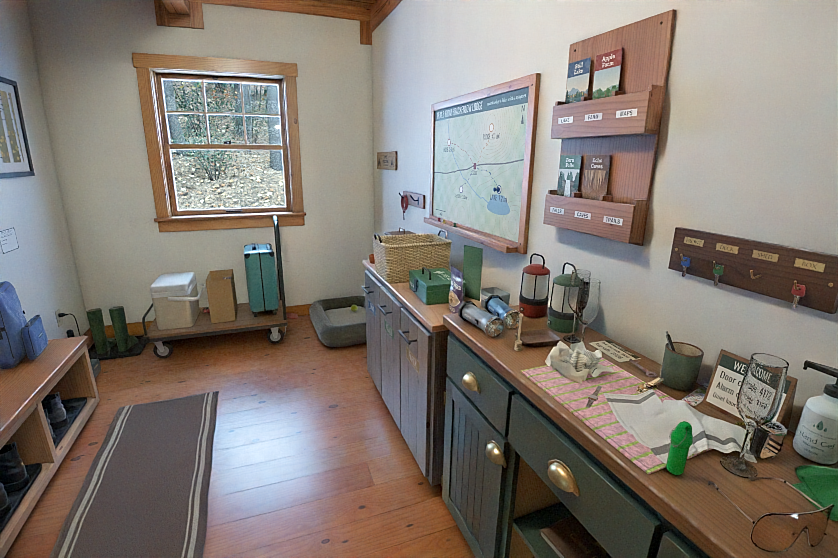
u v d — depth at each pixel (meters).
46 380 1.779
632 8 1.090
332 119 3.505
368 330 2.536
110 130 2.949
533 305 1.401
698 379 1.017
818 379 0.774
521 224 1.641
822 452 0.705
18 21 2.466
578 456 0.838
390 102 3.114
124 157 3.027
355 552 1.512
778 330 0.837
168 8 2.794
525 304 1.417
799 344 0.802
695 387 0.977
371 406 2.446
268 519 1.646
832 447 0.696
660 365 1.087
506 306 1.351
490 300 1.432
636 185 1.127
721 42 0.886
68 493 1.726
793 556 0.537
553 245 1.503
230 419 2.291
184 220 3.254
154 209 3.191
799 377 0.806
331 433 2.194
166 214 3.215
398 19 2.793
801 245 0.785
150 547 1.491
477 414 1.259
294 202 3.552
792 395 0.766
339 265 3.868
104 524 1.577
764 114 0.823
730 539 0.568
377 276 2.200
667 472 0.702
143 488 1.771
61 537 1.502
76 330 2.995
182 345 3.195
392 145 3.160
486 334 1.277
